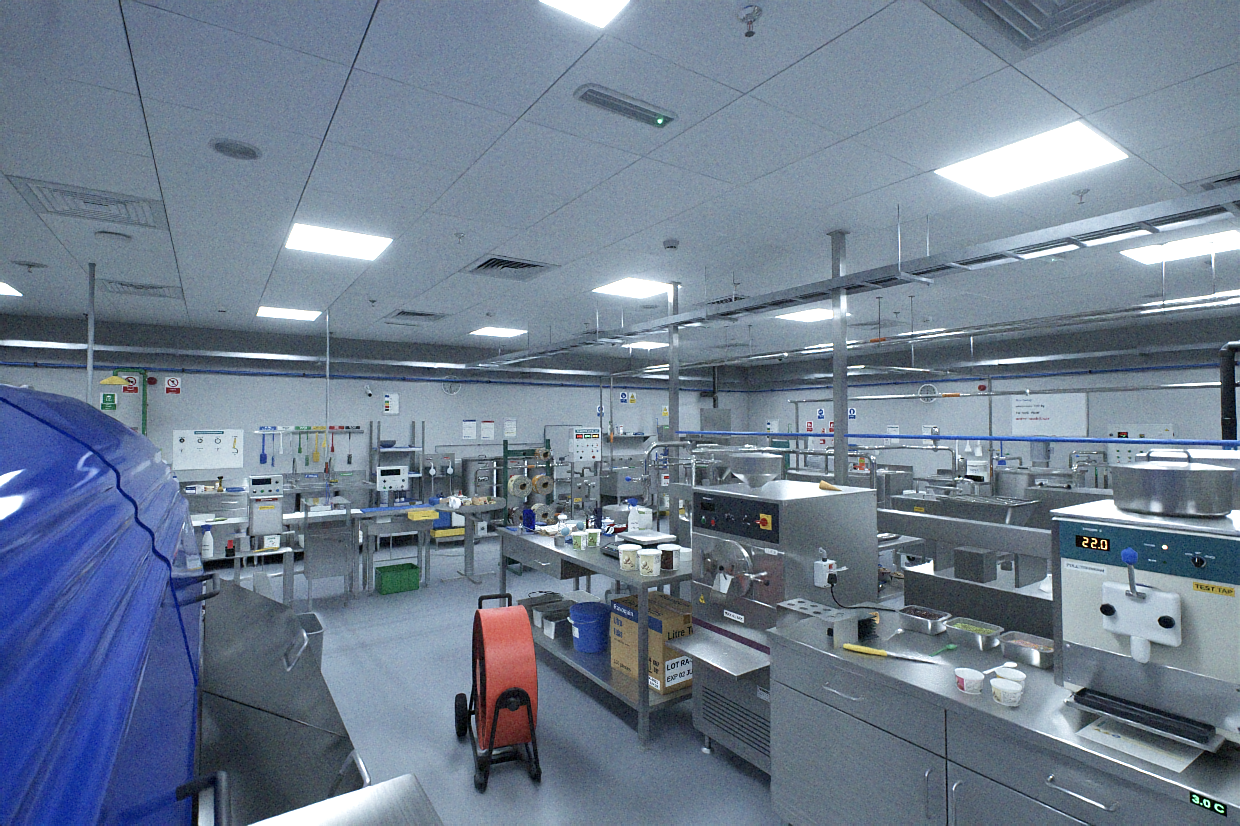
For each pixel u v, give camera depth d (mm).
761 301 4023
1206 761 1477
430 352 8881
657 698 3203
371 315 6498
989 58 1921
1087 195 3084
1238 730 1459
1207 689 1505
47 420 1060
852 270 4604
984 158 2647
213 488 7115
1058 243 2729
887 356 9979
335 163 2690
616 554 3593
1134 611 1585
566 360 10163
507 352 9566
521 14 1711
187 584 1392
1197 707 1520
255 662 1431
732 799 2693
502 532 4539
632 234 3723
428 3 1665
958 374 7494
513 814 2592
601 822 2539
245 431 7557
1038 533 2734
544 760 3006
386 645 4562
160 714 723
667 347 9317
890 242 3888
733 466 2944
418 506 6231
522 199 3130
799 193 3052
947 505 3570
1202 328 6805
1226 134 2431
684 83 2059
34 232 3656
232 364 7497
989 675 1980
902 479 9420
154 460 1751
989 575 3360
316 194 3055
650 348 9401
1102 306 6059
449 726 3344
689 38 1819
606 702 3628
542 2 1655
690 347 9322
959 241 3869
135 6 1675
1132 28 1776
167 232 3661
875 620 2344
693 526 3117
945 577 3461
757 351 9862
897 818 1971
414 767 2947
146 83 2054
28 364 6408
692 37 1814
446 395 8999
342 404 8194
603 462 10426
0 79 2029
